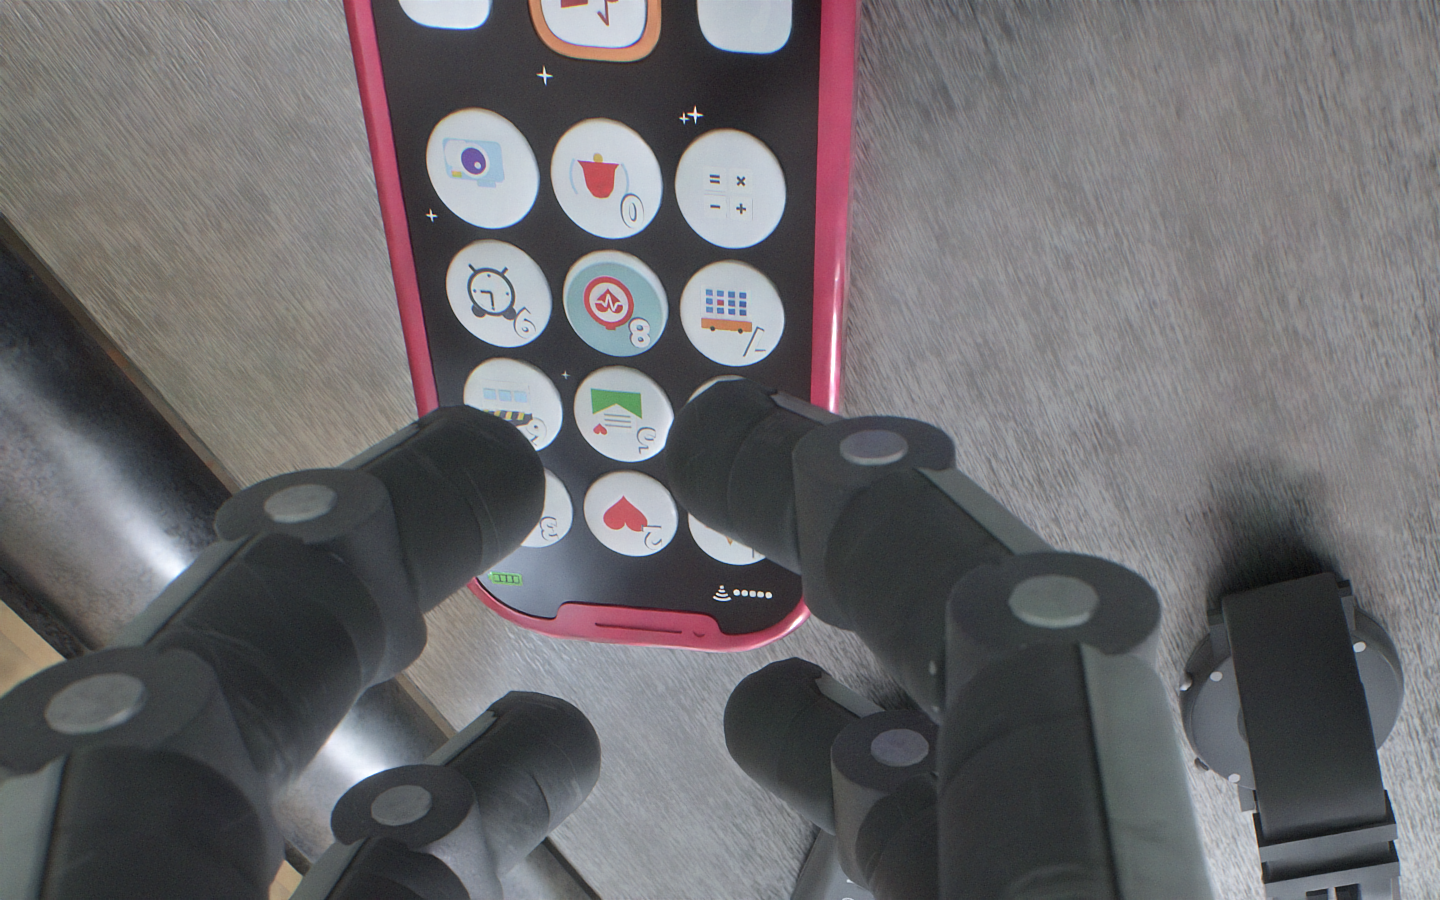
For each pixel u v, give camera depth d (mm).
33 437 298
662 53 216
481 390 255
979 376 269
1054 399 271
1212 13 224
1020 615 114
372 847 154
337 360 275
